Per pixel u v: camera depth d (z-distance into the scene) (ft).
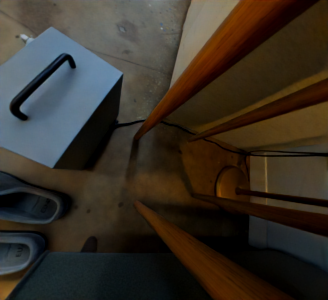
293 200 1.329
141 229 1.410
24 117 0.576
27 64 0.633
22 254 0.963
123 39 1.773
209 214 1.809
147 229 1.435
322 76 0.793
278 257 1.289
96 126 0.921
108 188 1.355
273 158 2.071
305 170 1.663
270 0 0.236
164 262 0.872
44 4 1.418
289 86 0.921
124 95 1.624
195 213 1.721
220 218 1.874
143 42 1.906
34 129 0.600
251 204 0.966
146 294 0.588
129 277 0.673
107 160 1.402
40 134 0.606
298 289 0.806
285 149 1.949
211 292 0.331
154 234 1.455
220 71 0.414
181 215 1.634
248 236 2.035
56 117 0.647
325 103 0.988
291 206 1.688
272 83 0.930
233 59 0.362
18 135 0.570
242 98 1.140
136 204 1.305
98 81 0.770
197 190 1.802
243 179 2.115
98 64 0.789
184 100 0.607
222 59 0.369
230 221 1.940
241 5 0.276
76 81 0.718
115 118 1.432
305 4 0.224
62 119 0.657
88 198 1.264
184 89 0.536
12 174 1.062
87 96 0.728
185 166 1.796
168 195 1.614
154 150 1.651
